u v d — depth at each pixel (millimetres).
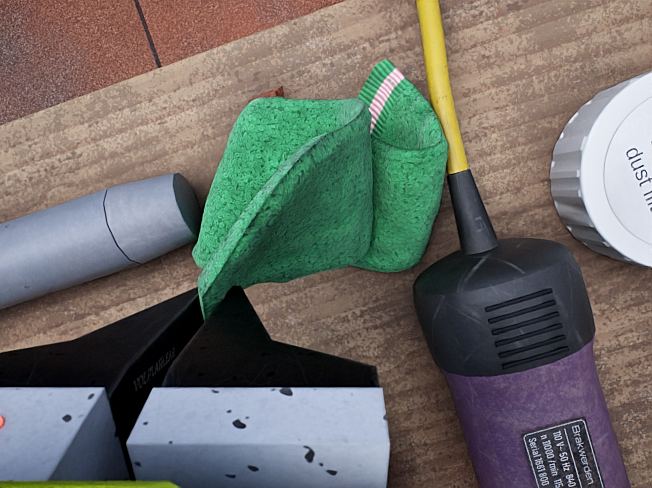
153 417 70
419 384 236
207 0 989
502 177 222
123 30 1001
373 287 231
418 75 218
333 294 232
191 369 83
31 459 63
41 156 230
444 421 237
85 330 240
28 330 241
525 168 221
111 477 78
